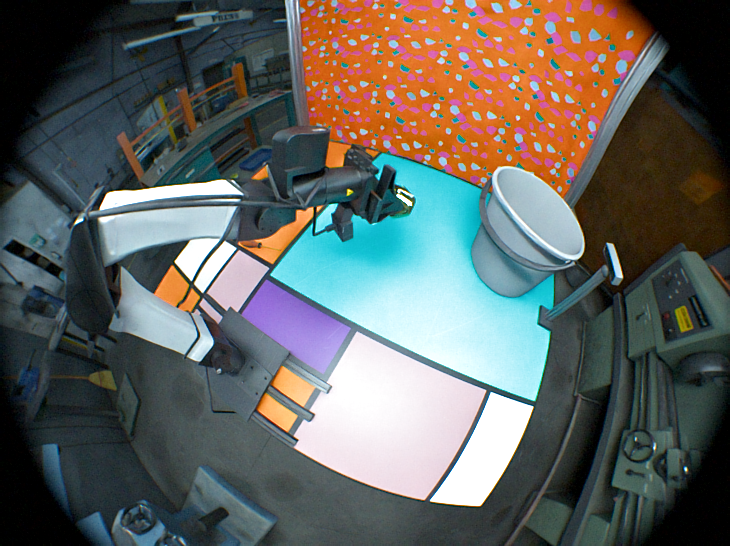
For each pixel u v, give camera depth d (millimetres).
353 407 404
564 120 307
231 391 378
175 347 220
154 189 122
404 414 396
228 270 553
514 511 552
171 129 1780
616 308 785
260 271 551
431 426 381
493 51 262
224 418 995
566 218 389
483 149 610
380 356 457
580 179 395
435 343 469
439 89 493
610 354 739
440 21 235
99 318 75
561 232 416
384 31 338
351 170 306
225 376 393
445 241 603
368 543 560
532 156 512
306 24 335
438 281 543
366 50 440
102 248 70
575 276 1390
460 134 610
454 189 721
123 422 614
